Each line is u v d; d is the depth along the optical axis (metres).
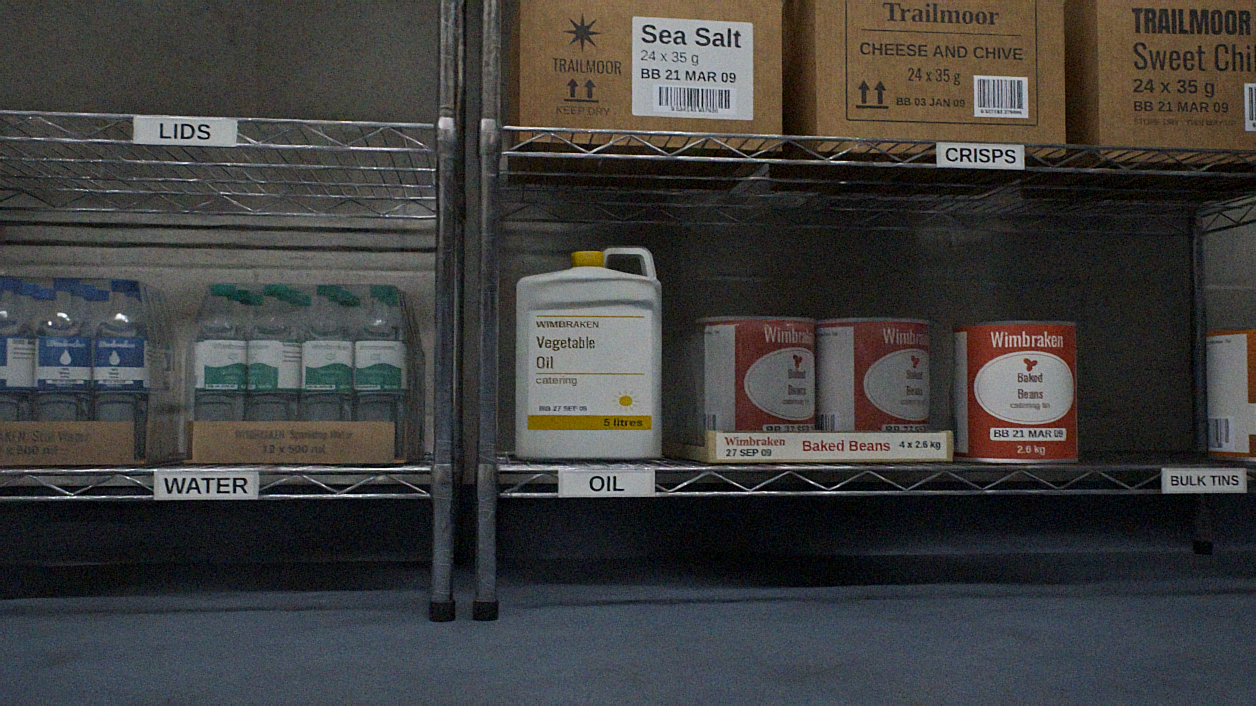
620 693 0.971
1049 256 1.958
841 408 1.481
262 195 1.760
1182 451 1.888
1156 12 1.538
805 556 1.871
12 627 1.253
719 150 1.462
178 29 1.802
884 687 0.994
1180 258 1.987
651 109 1.442
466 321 1.835
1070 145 1.418
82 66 1.782
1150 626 1.277
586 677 1.028
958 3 1.497
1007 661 1.098
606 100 1.434
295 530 1.786
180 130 1.289
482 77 1.329
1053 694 0.972
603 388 1.457
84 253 1.769
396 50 1.841
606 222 1.822
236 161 1.803
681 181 1.663
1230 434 1.553
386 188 1.713
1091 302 1.963
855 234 1.919
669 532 1.856
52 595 1.465
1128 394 1.964
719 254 1.889
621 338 1.462
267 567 1.725
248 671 1.048
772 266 1.899
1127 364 1.966
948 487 1.915
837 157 1.501
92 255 1.771
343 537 1.794
